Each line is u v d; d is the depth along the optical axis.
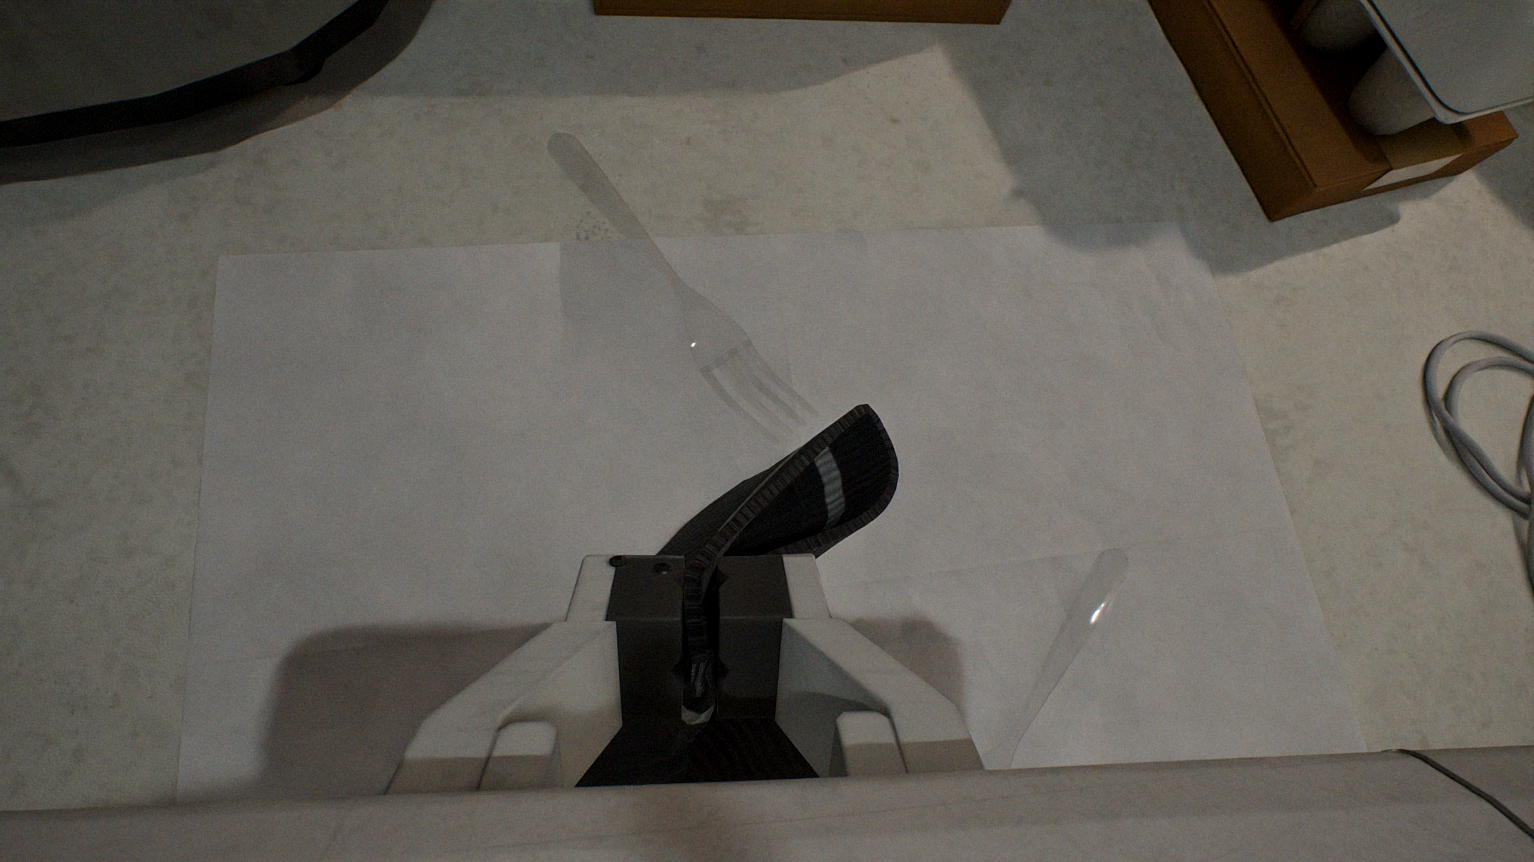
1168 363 0.293
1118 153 0.322
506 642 0.225
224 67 0.222
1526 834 0.052
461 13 0.288
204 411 0.230
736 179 0.286
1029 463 0.271
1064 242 0.302
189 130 0.256
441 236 0.260
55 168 0.245
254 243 0.248
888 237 0.289
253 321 0.240
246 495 0.225
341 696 0.213
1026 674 0.248
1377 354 0.313
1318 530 0.283
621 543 0.239
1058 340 0.288
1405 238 0.335
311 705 0.211
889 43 0.318
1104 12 0.345
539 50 0.289
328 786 0.206
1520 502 0.297
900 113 0.308
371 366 0.242
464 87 0.278
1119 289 0.300
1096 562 0.264
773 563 0.096
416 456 0.236
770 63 0.305
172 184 0.249
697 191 0.282
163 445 0.225
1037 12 0.338
